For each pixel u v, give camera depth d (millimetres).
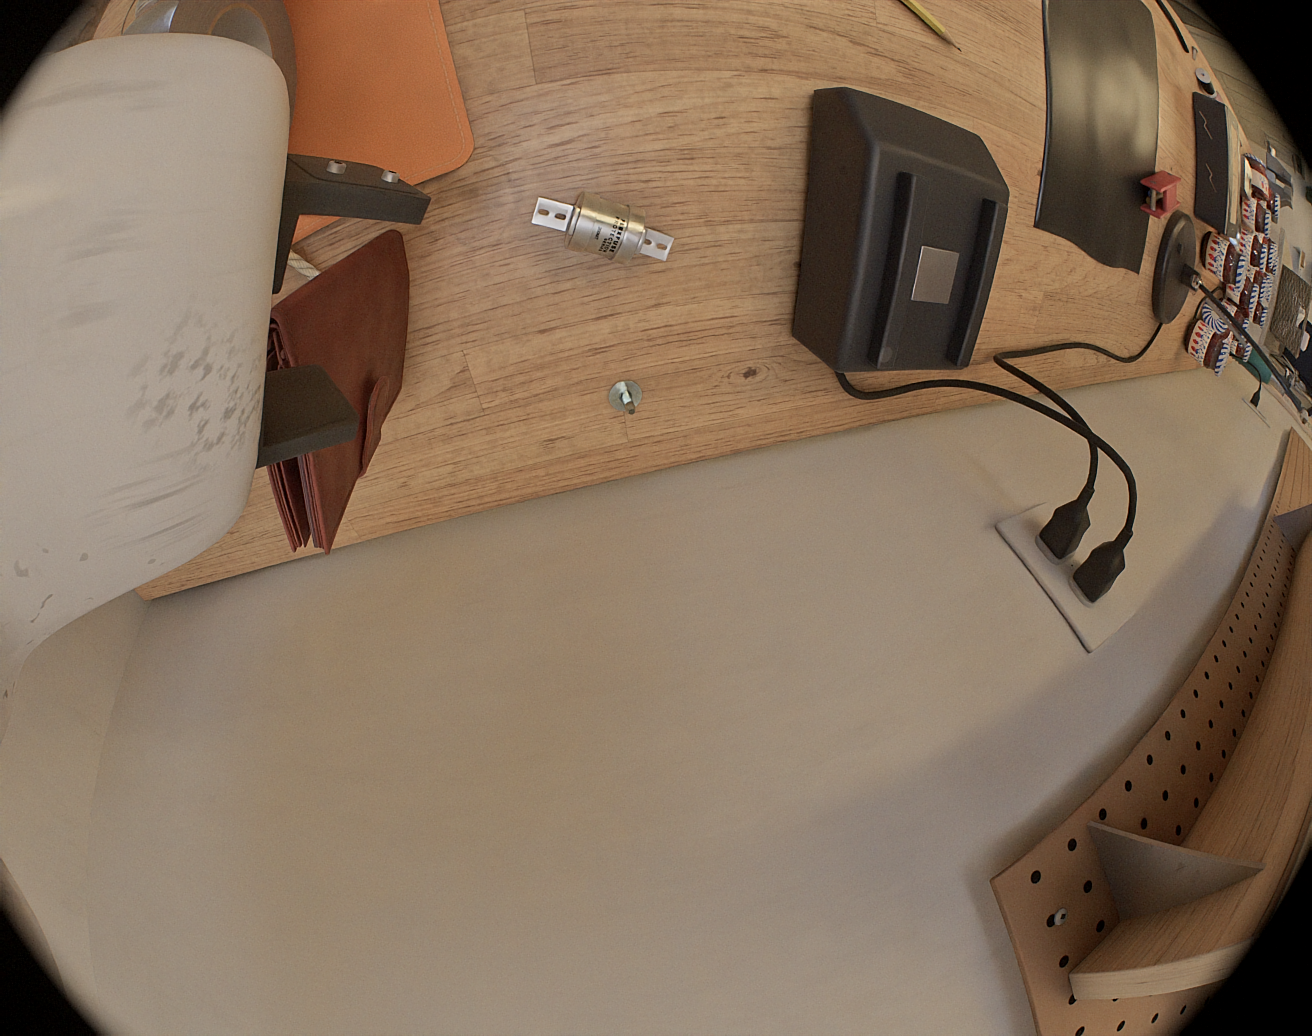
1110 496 256
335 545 289
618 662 230
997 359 268
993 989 74
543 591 268
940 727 176
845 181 163
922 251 175
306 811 169
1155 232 213
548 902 145
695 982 114
